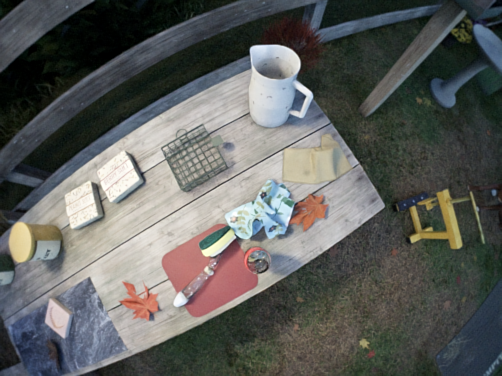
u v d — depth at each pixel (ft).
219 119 2.032
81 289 1.691
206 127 2.015
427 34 2.248
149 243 1.804
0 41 1.227
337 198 1.906
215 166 1.943
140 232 1.840
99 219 1.831
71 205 1.736
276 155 1.971
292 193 1.908
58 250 1.704
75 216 1.720
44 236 1.538
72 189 1.880
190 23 2.738
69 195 1.756
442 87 4.715
